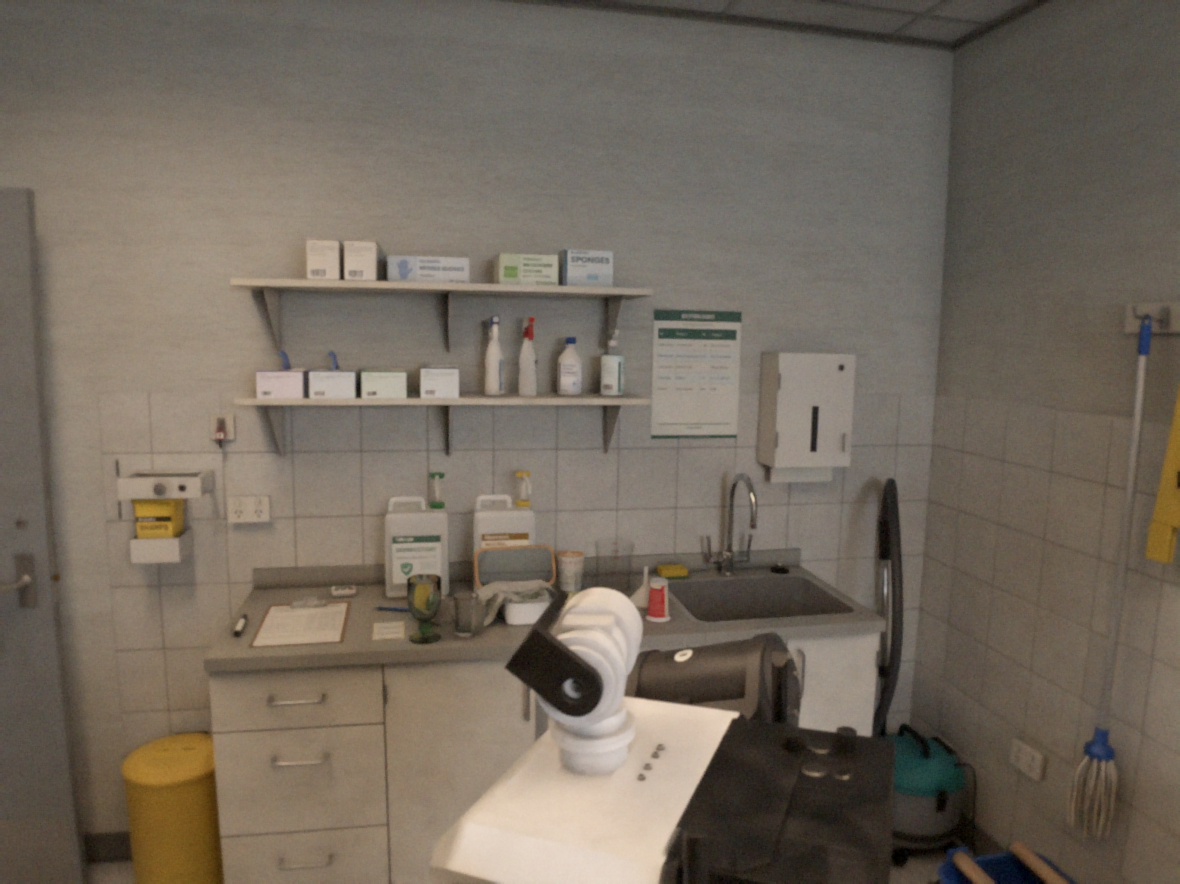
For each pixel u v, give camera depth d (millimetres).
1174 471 1747
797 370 2525
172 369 2290
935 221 2716
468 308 2439
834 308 2680
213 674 1896
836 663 2235
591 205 2475
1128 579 1986
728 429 2652
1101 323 2068
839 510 2778
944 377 2744
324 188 2313
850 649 2238
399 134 2335
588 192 2468
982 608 2550
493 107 2379
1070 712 2173
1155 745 1895
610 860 463
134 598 2346
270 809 1964
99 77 2153
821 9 2393
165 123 2204
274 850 1979
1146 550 1812
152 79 2182
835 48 2568
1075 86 2130
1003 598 2452
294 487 2401
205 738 2309
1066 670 2191
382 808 2022
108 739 2379
